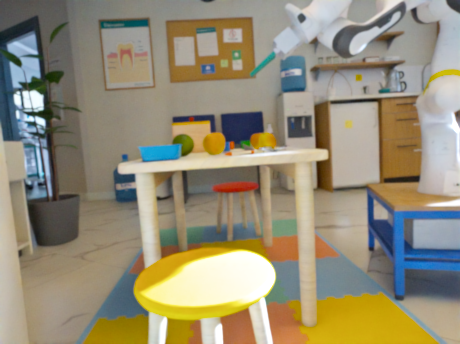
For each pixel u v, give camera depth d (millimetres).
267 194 1495
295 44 915
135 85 3258
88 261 1496
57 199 1860
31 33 3665
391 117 2867
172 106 3307
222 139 919
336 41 925
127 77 3246
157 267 623
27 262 1539
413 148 2906
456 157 1047
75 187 3432
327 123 2860
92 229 2104
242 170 3410
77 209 1879
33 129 6842
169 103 3302
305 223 825
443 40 1034
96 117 3271
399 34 3203
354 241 1534
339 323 863
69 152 3415
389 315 886
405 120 2878
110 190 3347
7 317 705
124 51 3221
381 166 2929
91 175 3322
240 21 3261
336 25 936
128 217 2404
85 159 3303
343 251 1412
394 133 2882
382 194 1127
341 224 1841
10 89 4044
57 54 3326
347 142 2895
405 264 951
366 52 3373
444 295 986
